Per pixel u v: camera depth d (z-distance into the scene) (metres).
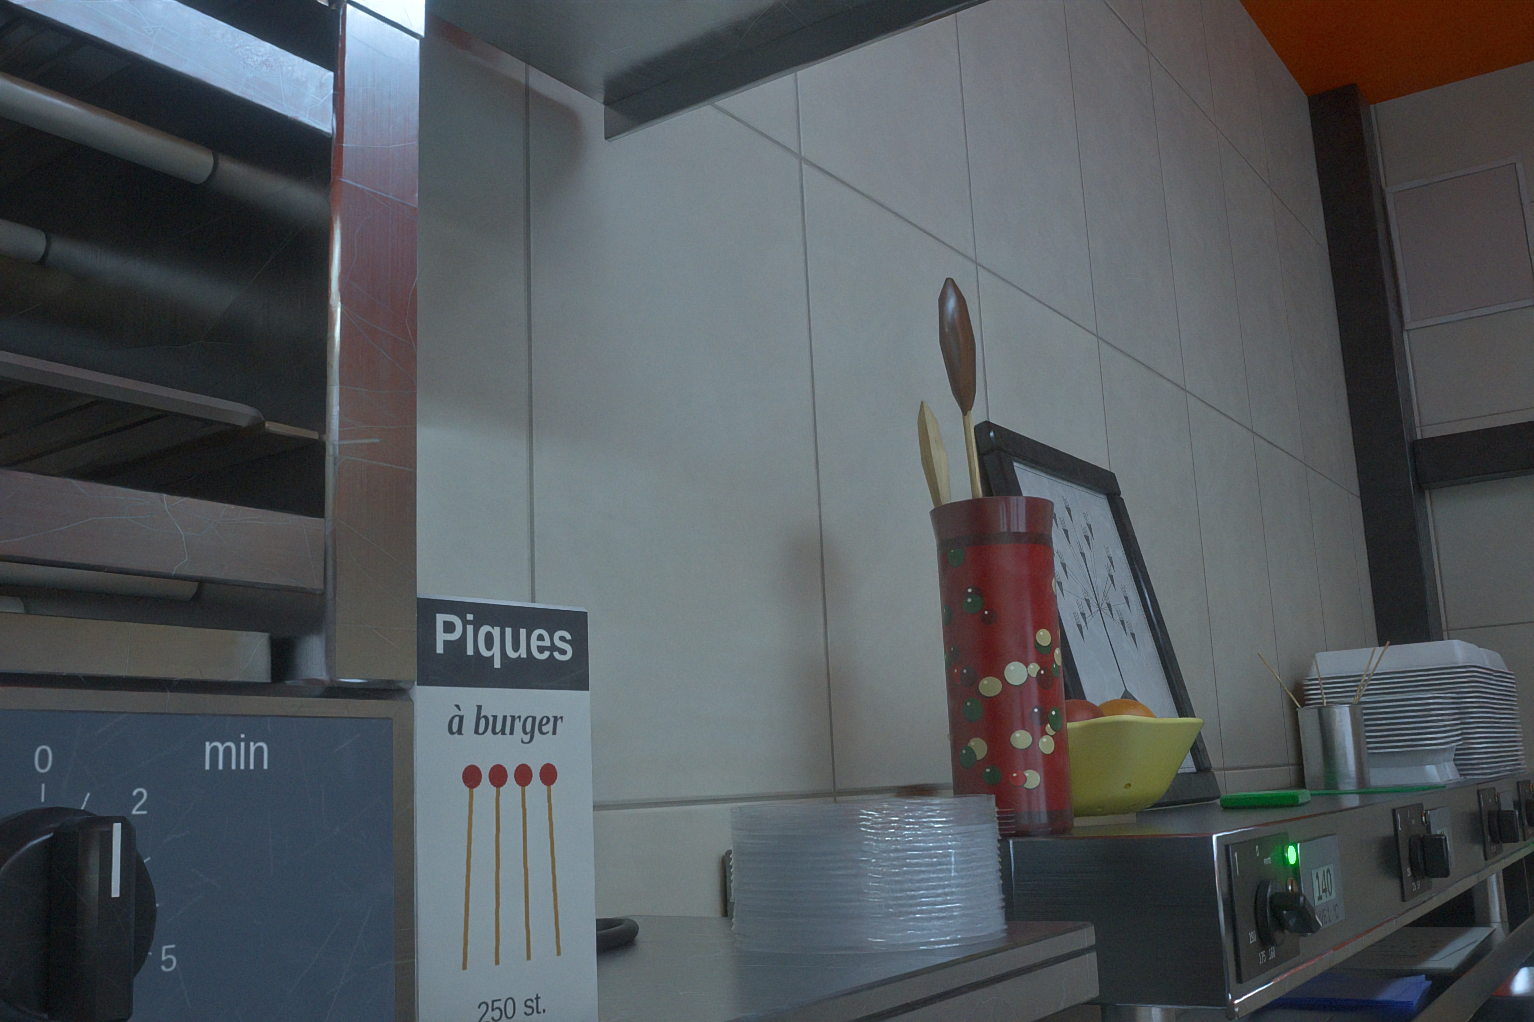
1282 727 2.061
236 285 0.361
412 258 0.360
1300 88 2.866
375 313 0.347
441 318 0.787
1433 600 2.704
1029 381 1.460
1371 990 1.525
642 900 0.854
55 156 0.424
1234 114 2.362
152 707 0.283
